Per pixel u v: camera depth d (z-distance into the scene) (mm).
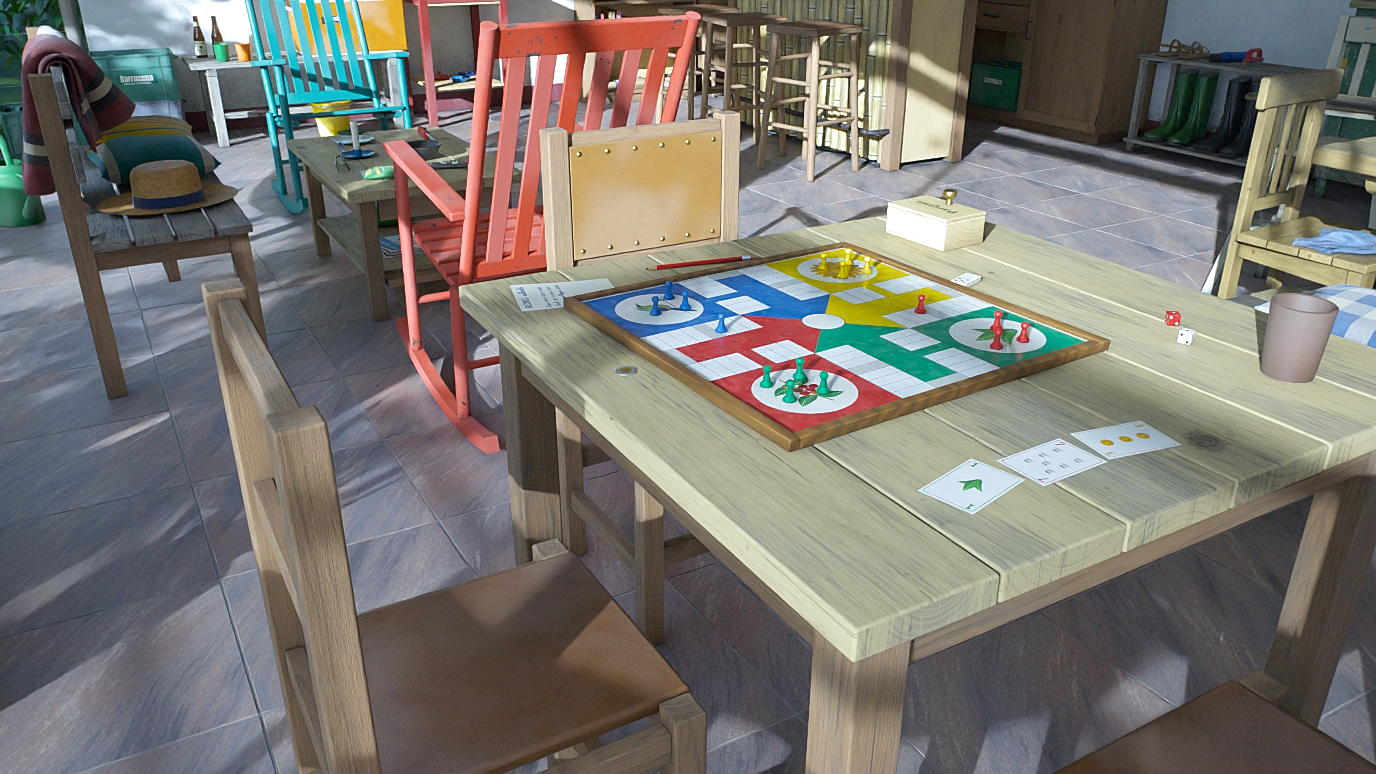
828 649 889
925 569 849
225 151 5841
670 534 2281
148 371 3070
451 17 6849
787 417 1082
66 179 2656
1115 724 1754
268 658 1899
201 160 3302
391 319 3466
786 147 6000
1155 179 5320
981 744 1711
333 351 3214
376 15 6128
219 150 5864
